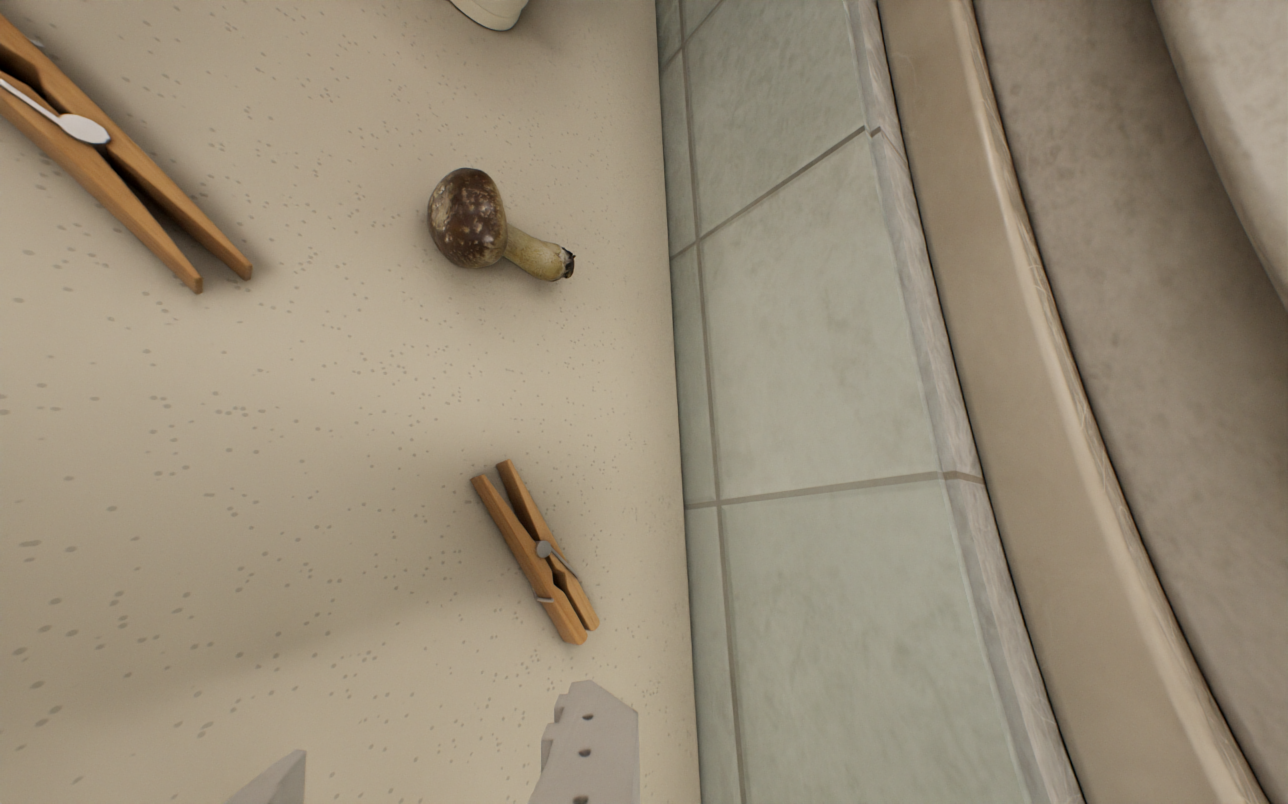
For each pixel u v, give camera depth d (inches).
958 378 7.64
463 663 5.95
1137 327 7.95
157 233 4.73
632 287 9.89
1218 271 7.52
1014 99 9.87
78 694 4.13
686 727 8.08
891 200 7.63
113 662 4.25
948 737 5.75
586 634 6.72
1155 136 8.31
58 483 4.29
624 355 9.24
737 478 8.65
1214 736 5.68
